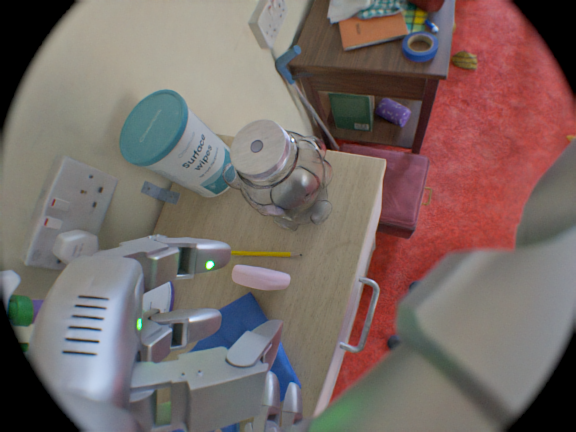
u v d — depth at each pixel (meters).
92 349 0.077
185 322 0.186
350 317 0.485
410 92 0.734
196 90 0.506
